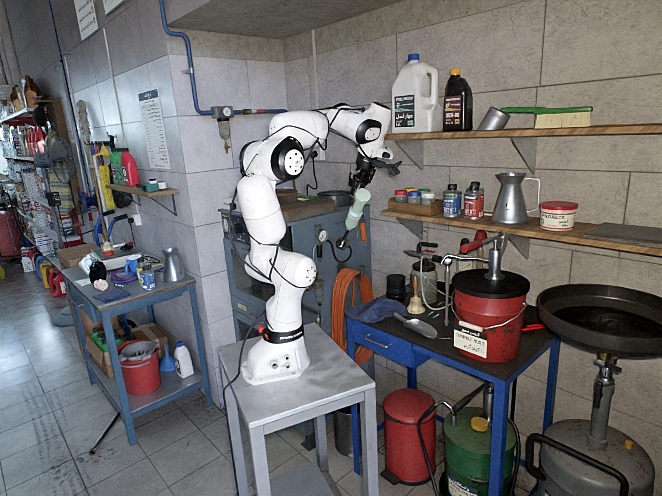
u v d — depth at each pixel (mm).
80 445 2385
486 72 1638
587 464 1305
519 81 1555
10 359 3390
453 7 1677
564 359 1663
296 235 1941
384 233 2223
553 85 1477
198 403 2698
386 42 1948
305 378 1309
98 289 2303
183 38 2105
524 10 1491
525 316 1721
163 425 2510
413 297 1819
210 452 2276
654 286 1387
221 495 2002
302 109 2485
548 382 1718
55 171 3602
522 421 1863
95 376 2755
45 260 5106
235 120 2366
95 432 2484
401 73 1719
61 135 3918
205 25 2055
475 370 1425
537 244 1641
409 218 1788
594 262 1504
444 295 1973
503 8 1540
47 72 4025
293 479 1665
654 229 1289
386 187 2141
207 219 2352
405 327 1687
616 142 1376
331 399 1215
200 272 2377
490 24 1587
